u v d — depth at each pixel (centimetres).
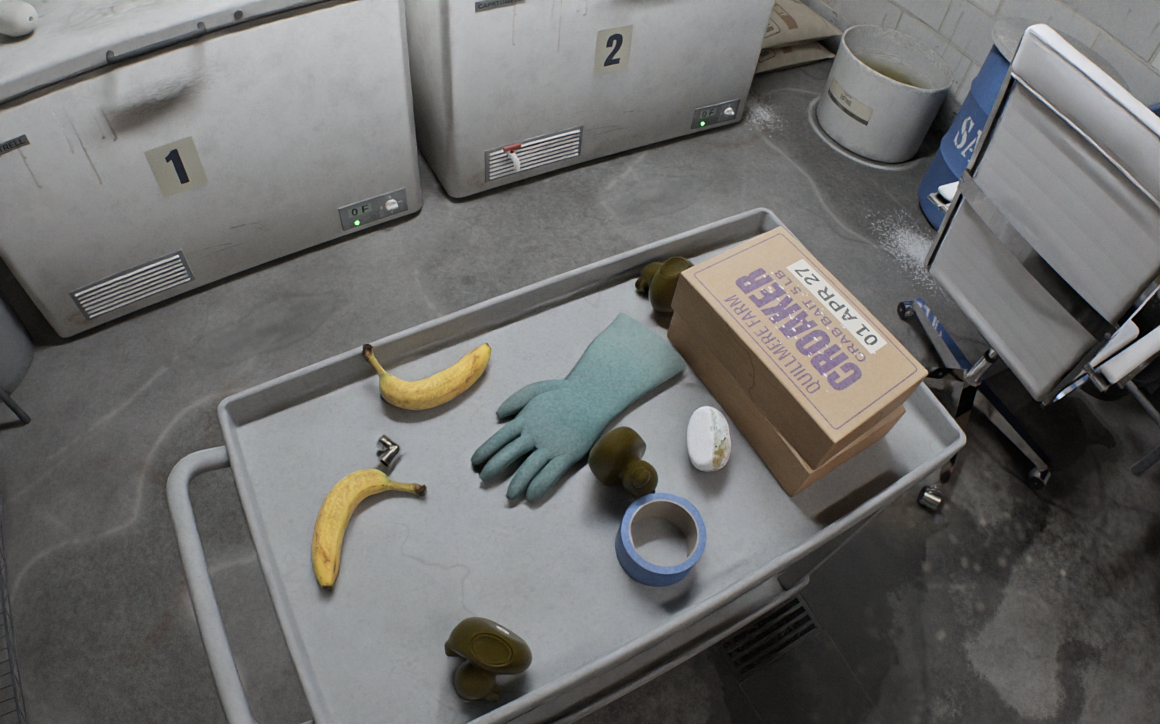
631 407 92.2
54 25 135.9
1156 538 168.8
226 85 154.9
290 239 203.0
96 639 140.6
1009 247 124.1
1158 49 172.6
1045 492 177.0
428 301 203.4
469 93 193.7
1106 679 145.1
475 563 78.9
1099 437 189.0
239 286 203.2
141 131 151.8
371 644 72.6
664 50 214.3
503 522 82.0
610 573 79.1
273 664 142.4
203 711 134.7
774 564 76.3
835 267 222.1
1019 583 160.9
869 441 86.7
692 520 78.6
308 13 151.9
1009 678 146.3
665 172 243.5
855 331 83.8
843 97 249.0
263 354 189.5
